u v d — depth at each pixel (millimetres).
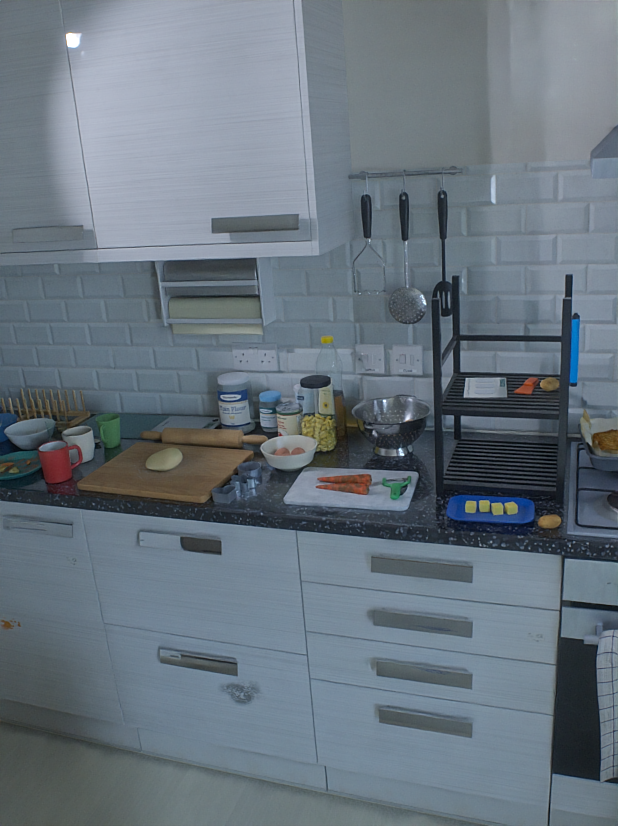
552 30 1774
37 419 2370
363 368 2197
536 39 1792
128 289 2373
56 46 1846
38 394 2628
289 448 2068
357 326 2174
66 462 2027
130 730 2288
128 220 1943
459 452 1954
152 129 1839
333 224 1904
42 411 2446
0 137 1982
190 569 1924
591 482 1792
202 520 1834
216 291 2190
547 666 1689
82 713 2250
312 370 2264
